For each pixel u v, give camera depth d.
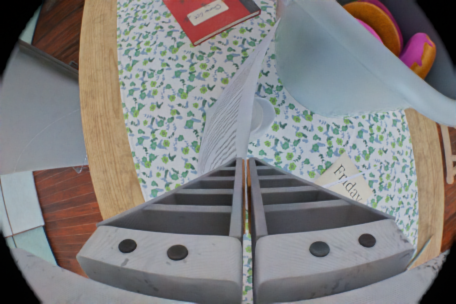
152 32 0.374
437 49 0.151
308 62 0.191
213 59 0.364
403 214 0.333
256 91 0.359
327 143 0.349
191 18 0.349
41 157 0.633
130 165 0.375
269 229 0.057
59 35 1.232
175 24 0.370
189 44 0.368
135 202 0.375
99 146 0.381
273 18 0.356
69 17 1.228
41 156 0.631
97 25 0.388
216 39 0.364
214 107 0.326
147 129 0.372
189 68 0.367
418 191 0.331
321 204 0.055
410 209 0.331
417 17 0.166
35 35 1.276
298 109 0.353
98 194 0.381
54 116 0.611
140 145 0.373
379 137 0.340
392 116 0.338
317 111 0.316
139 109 0.373
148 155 0.372
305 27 0.145
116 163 0.378
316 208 0.054
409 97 0.088
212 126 0.210
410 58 0.150
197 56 0.366
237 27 0.361
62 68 0.592
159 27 0.373
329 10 0.086
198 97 0.366
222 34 0.363
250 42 0.360
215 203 0.068
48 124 0.596
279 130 0.355
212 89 0.364
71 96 0.657
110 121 0.380
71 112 0.700
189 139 0.366
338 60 0.142
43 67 0.452
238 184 0.072
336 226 0.056
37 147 0.587
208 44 0.365
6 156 0.424
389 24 0.156
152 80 0.372
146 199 0.372
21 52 0.335
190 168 0.366
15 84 0.361
